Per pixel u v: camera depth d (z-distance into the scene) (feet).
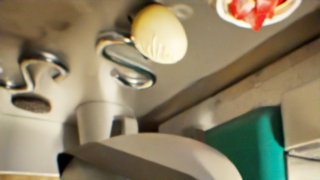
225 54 1.050
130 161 0.288
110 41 0.873
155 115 1.595
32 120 1.517
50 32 0.873
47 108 1.351
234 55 1.060
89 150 0.318
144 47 0.751
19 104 1.289
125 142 0.345
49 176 1.563
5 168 1.412
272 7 0.594
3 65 1.027
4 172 1.408
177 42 0.727
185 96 1.379
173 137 0.370
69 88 1.227
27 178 1.511
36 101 1.285
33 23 0.830
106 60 0.969
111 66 1.080
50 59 0.958
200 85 1.277
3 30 0.850
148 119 1.648
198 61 1.085
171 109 1.525
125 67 1.019
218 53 1.041
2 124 1.428
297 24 0.909
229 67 1.141
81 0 0.758
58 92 1.256
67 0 0.755
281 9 0.626
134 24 0.740
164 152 0.337
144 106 1.464
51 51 0.966
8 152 1.429
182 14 0.834
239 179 0.391
